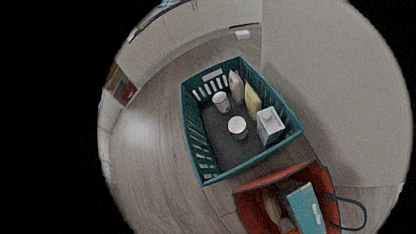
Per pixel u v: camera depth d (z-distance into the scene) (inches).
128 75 16.85
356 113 7.31
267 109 13.66
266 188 15.48
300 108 17.23
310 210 6.30
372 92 4.29
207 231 12.85
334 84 8.54
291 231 8.74
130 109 27.27
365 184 7.25
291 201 6.79
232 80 17.33
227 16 30.97
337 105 9.61
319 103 12.44
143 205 11.67
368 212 9.35
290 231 8.83
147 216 10.19
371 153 6.22
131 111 26.40
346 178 11.70
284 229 9.92
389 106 2.68
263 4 6.86
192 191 16.34
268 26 10.55
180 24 20.60
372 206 9.72
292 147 19.61
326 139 14.28
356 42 2.92
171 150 19.43
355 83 5.85
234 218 14.65
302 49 9.38
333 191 6.27
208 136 20.16
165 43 24.43
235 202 6.46
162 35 18.62
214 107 22.66
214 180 9.25
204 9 19.87
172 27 18.89
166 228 10.66
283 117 14.38
